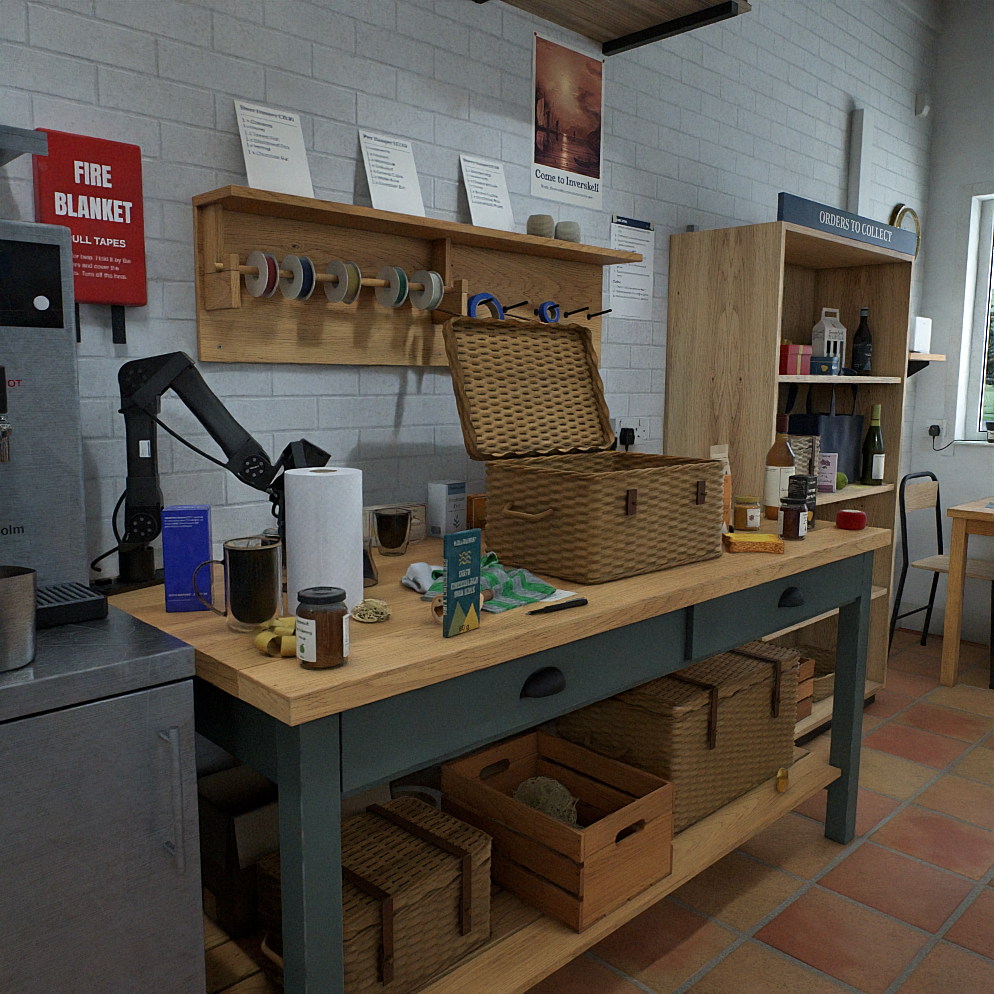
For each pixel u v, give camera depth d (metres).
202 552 1.430
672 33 2.342
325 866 1.164
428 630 1.346
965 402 4.274
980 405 4.265
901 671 3.801
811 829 2.455
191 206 1.720
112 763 1.069
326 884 1.168
